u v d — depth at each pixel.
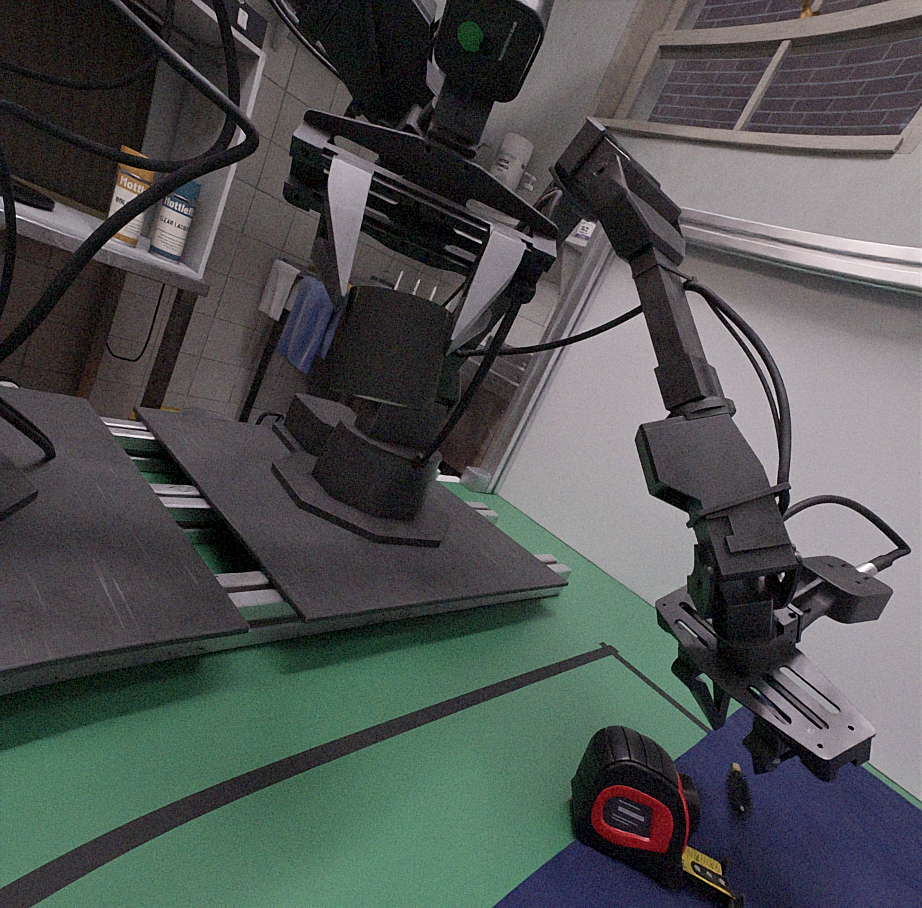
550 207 0.473
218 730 0.370
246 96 1.389
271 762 0.364
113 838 0.299
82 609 0.351
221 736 0.367
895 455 0.749
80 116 1.525
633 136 2.000
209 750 0.355
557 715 0.536
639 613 0.863
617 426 0.981
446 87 0.319
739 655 0.424
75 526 0.419
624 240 0.452
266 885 0.304
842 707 0.401
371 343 0.259
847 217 1.583
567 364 1.054
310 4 0.349
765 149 1.730
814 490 0.796
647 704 0.627
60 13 1.463
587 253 1.007
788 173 1.684
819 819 0.579
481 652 0.577
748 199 1.740
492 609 0.671
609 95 2.120
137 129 1.598
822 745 0.384
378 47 0.362
